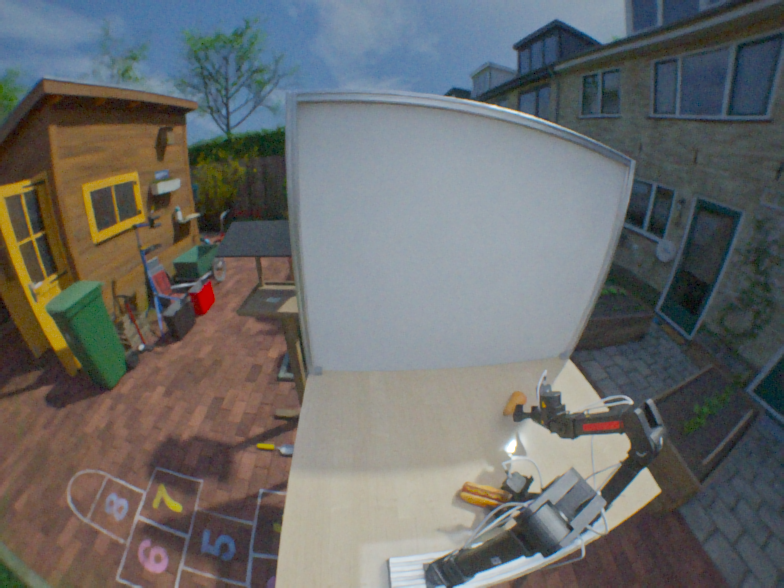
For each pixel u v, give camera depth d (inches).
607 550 23.20
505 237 31.03
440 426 31.39
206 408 63.86
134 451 43.86
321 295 33.82
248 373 79.28
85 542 16.67
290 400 71.39
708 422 28.62
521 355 41.59
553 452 25.50
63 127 38.41
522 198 28.60
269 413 66.56
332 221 29.31
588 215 29.60
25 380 42.59
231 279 141.40
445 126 24.65
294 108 22.15
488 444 28.29
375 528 19.40
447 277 33.41
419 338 38.02
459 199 28.63
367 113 23.84
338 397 35.65
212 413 62.77
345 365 39.97
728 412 27.24
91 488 28.20
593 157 25.52
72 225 54.23
